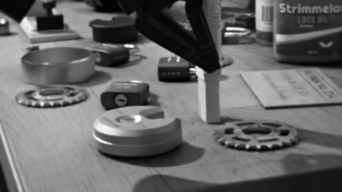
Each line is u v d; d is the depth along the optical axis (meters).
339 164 0.605
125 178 0.591
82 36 1.075
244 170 0.600
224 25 1.023
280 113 0.730
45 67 0.836
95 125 0.645
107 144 0.629
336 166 0.602
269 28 0.981
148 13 0.594
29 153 0.647
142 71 0.888
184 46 0.616
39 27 1.065
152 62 0.926
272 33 0.982
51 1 1.056
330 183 0.602
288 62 0.899
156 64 0.916
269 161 0.616
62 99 0.783
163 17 0.646
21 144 0.669
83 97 0.785
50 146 0.662
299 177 0.593
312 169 0.597
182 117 0.727
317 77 0.831
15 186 0.607
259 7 0.985
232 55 0.948
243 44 1.002
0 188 1.739
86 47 1.010
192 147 0.651
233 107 0.751
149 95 0.777
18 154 0.646
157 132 0.624
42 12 1.188
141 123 0.636
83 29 1.119
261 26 0.988
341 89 0.798
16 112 0.755
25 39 1.068
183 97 0.787
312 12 0.876
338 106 0.745
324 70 0.871
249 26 1.085
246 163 0.613
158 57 0.948
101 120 0.647
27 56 0.886
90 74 0.861
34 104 0.766
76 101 0.778
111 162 0.624
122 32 1.022
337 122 0.700
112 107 0.755
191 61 0.626
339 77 0.842
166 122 0.638
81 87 0.816
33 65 0.840
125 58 0.924
